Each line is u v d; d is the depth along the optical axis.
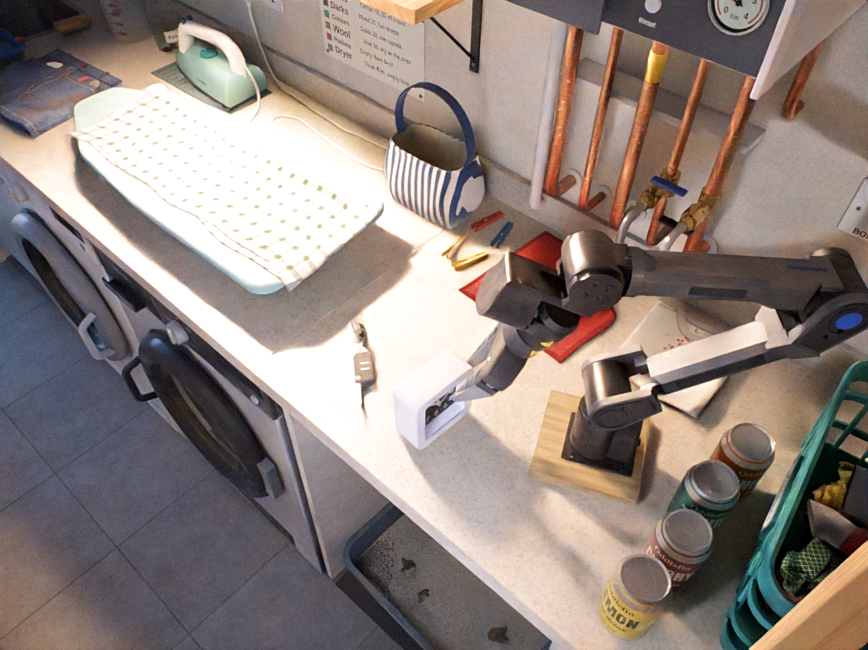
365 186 1.422
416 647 1.695
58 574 1.818
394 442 1.025
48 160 1.485
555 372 1.111
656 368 0.869
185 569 1.827
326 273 1.259
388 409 1.064
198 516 1.926
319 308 1.202
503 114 1.282
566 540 0.925
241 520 1.919
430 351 1.139
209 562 1.840
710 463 0.867
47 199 1.421
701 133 0.964
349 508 1.659
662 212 1.064
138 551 1.860
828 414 0.809
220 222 1.218
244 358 1.129
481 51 1.233
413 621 1.688
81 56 1.782
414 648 1.693
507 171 1.347
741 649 0.831
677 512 0.824
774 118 0.946
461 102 1.339
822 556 0.754
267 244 1.181
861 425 1.046
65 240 1.646
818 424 0.889
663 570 0.778
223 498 1.963
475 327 1.174
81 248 1.534
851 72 0.851
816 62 0.871
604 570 0.899
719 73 0.963
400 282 1.245
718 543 0.923
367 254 1.293
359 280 1.248
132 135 1.396
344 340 1.155
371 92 1.510
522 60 1.183
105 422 2.130
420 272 1.262
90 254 1.526
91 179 1.442
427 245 1.310
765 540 0.808
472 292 1.220
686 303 1.212
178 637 1.715
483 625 1.680
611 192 1.207
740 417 1.055
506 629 1.657
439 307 1.204
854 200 0.926
